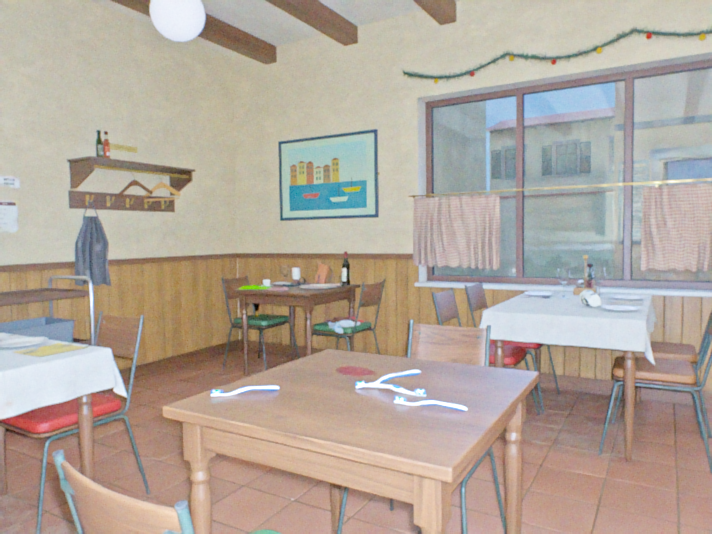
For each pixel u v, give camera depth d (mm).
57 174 3968
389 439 1151
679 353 3180
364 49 4745
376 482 1143
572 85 4055
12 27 3683
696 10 3501
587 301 3089
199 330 5197
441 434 1175
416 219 4527
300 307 5255
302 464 1241
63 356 2019
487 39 4195
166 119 4822
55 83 3946
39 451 3022
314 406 1383
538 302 3370
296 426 1239
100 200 4247
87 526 899
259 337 5207
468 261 4329
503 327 2986
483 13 4200
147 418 3550
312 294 4178
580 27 3855
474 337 2149
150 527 768
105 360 2130
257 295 4479
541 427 3270
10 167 3684
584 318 2773
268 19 4589
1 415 1786
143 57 4602
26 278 3788
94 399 2445
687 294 3582
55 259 3963
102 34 4267
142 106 4600
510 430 1660
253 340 5585
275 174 5321
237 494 2480
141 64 4586
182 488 2547
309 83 5059
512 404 1396
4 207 3653
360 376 1671
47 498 2469
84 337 4170
